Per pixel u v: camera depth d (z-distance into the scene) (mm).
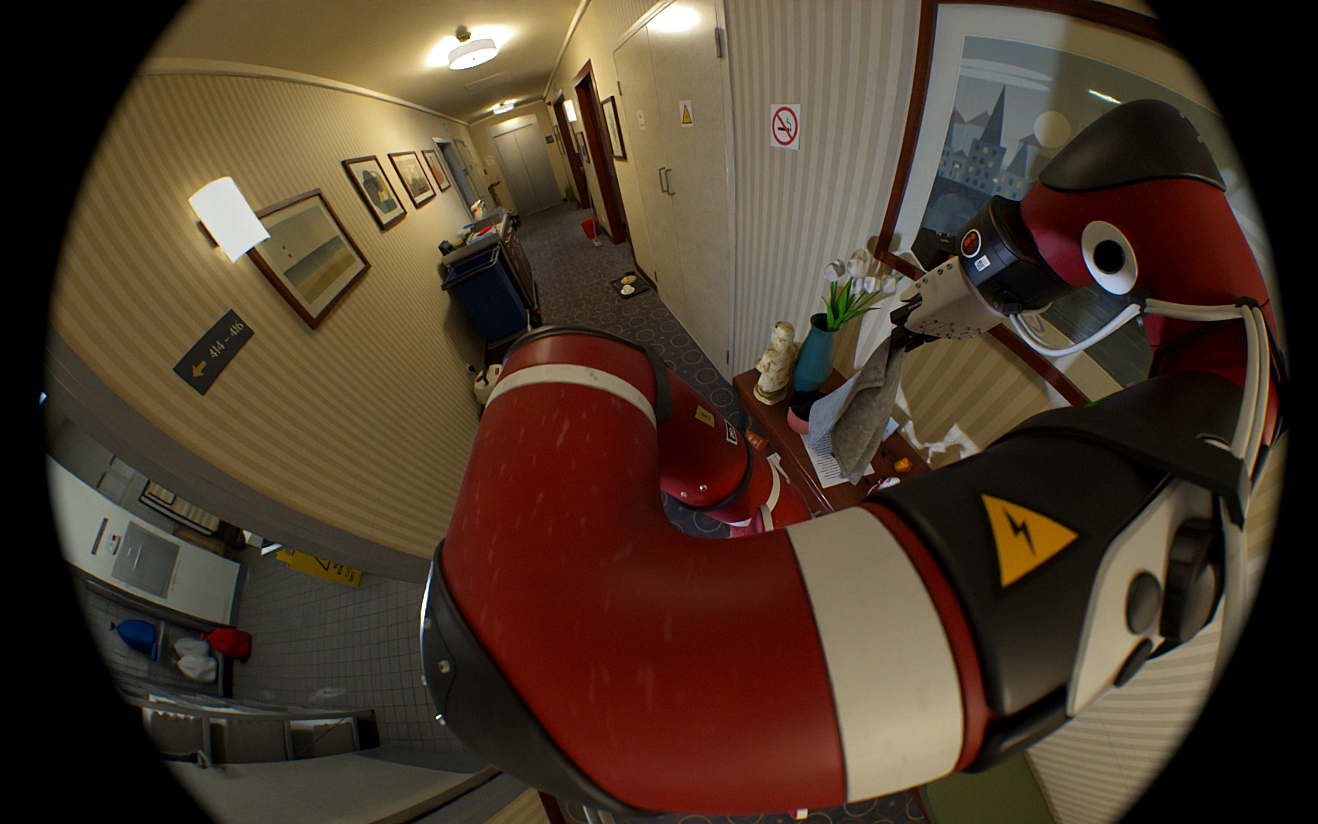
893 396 400
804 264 875
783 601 55
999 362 409
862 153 495
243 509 330
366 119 1098
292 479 514
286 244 593
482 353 2452
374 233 1206
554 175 5970
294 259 636
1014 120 193
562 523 87
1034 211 101
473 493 96
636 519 100
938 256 227
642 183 1870
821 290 856
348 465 754
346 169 944
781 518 368
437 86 1696
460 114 3221
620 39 1055
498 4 823
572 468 103
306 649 952
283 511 446
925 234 237
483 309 2063
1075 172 61
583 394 128
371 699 841
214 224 274
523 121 4790
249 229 389
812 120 555
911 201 447
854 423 426
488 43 1203
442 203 2358
